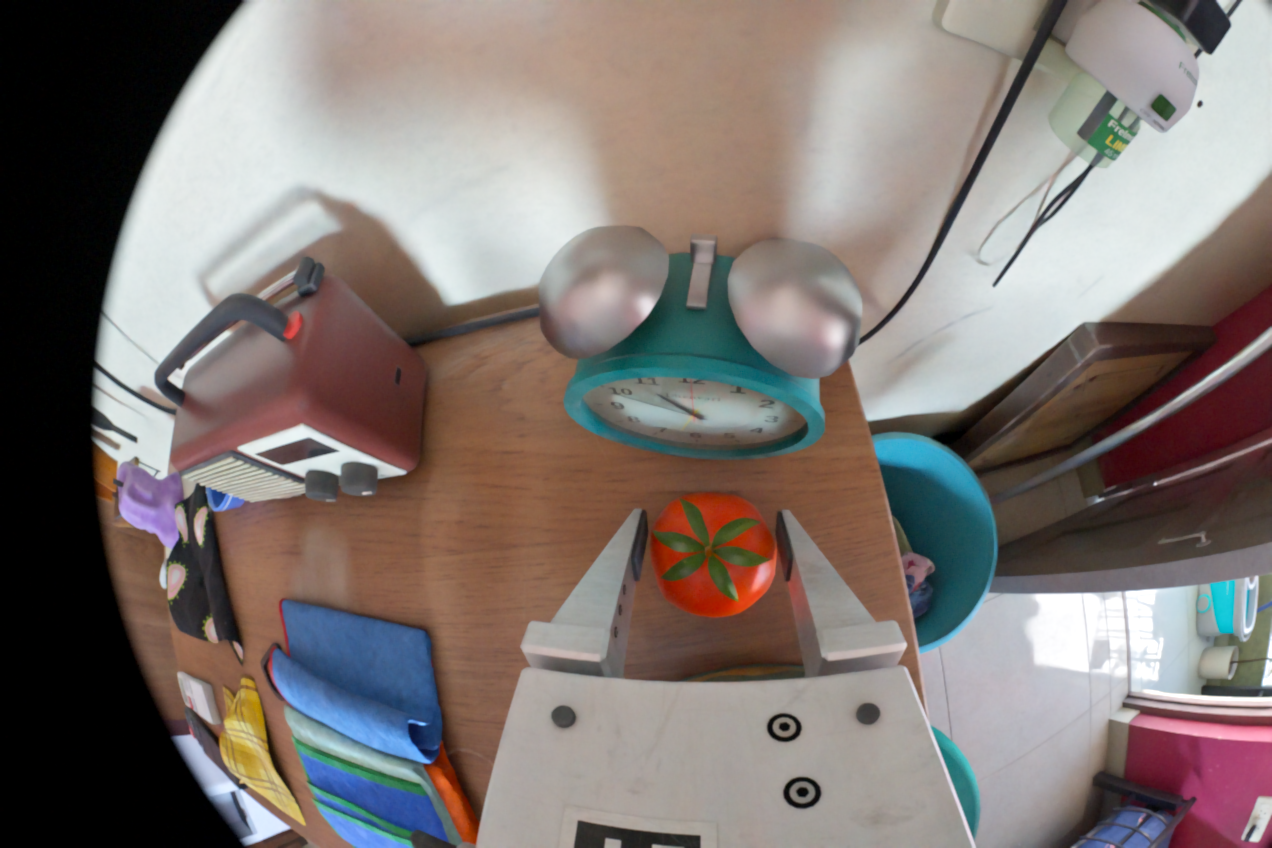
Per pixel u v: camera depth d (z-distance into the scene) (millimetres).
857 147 187
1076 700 889
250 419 83
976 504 727
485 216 174
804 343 107
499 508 195
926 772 66
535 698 78
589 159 164
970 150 190
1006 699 889
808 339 107
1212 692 807
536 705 76
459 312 238
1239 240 247
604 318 101
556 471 206
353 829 71
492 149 138
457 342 222
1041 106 151
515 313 227
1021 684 906
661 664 181
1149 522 534
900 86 149
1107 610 1004
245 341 91
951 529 807
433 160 128
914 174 209
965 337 456
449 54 84
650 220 216
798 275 104
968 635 949
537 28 91
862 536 214
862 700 87
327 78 55
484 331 227
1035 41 98
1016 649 943
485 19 77
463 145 129
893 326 401
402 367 175
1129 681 912
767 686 91
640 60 121
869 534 215
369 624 148
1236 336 511
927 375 562
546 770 61
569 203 187
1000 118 149
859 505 220
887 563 211
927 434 978
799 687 91
